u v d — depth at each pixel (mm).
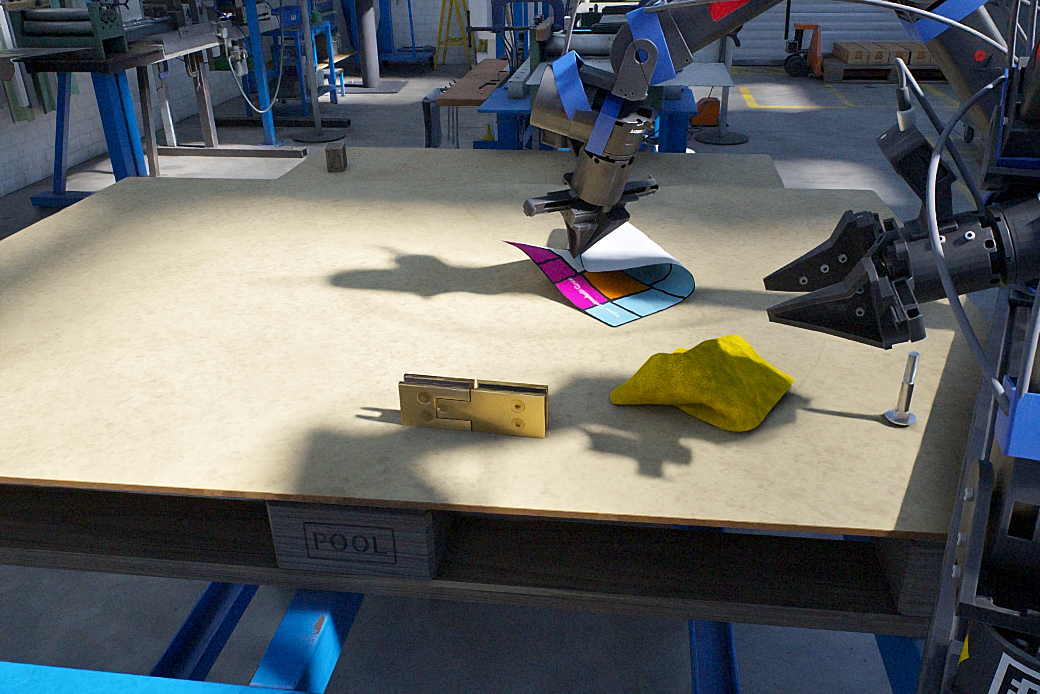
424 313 936
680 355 710
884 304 564
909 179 561
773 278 665
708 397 701
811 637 1654
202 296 989
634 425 722
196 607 1463
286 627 721
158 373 819
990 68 765
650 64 798
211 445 704
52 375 819
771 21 7977
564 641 1654
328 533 725
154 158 4754
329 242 1151
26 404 769
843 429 711
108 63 3853
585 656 1620
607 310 933
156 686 666
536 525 804
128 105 4108
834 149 5160
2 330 913
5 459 690
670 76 804
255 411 752
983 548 397
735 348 766
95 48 3804
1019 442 358
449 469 668
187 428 728
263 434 718
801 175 4646
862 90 6921
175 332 902
